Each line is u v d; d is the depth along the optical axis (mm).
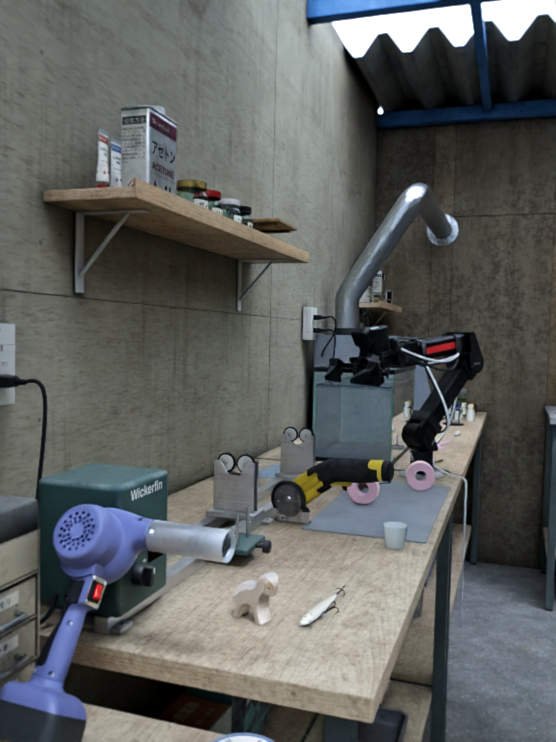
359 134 3342
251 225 1731
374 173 3718
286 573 1088
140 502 883
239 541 1143
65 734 680
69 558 750
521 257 3554
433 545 1256
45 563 878
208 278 1773
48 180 1159
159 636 851
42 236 1150
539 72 3321
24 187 1104
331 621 908
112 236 1217
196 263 1704
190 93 1638
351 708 725
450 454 2260
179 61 1580
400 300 3761
